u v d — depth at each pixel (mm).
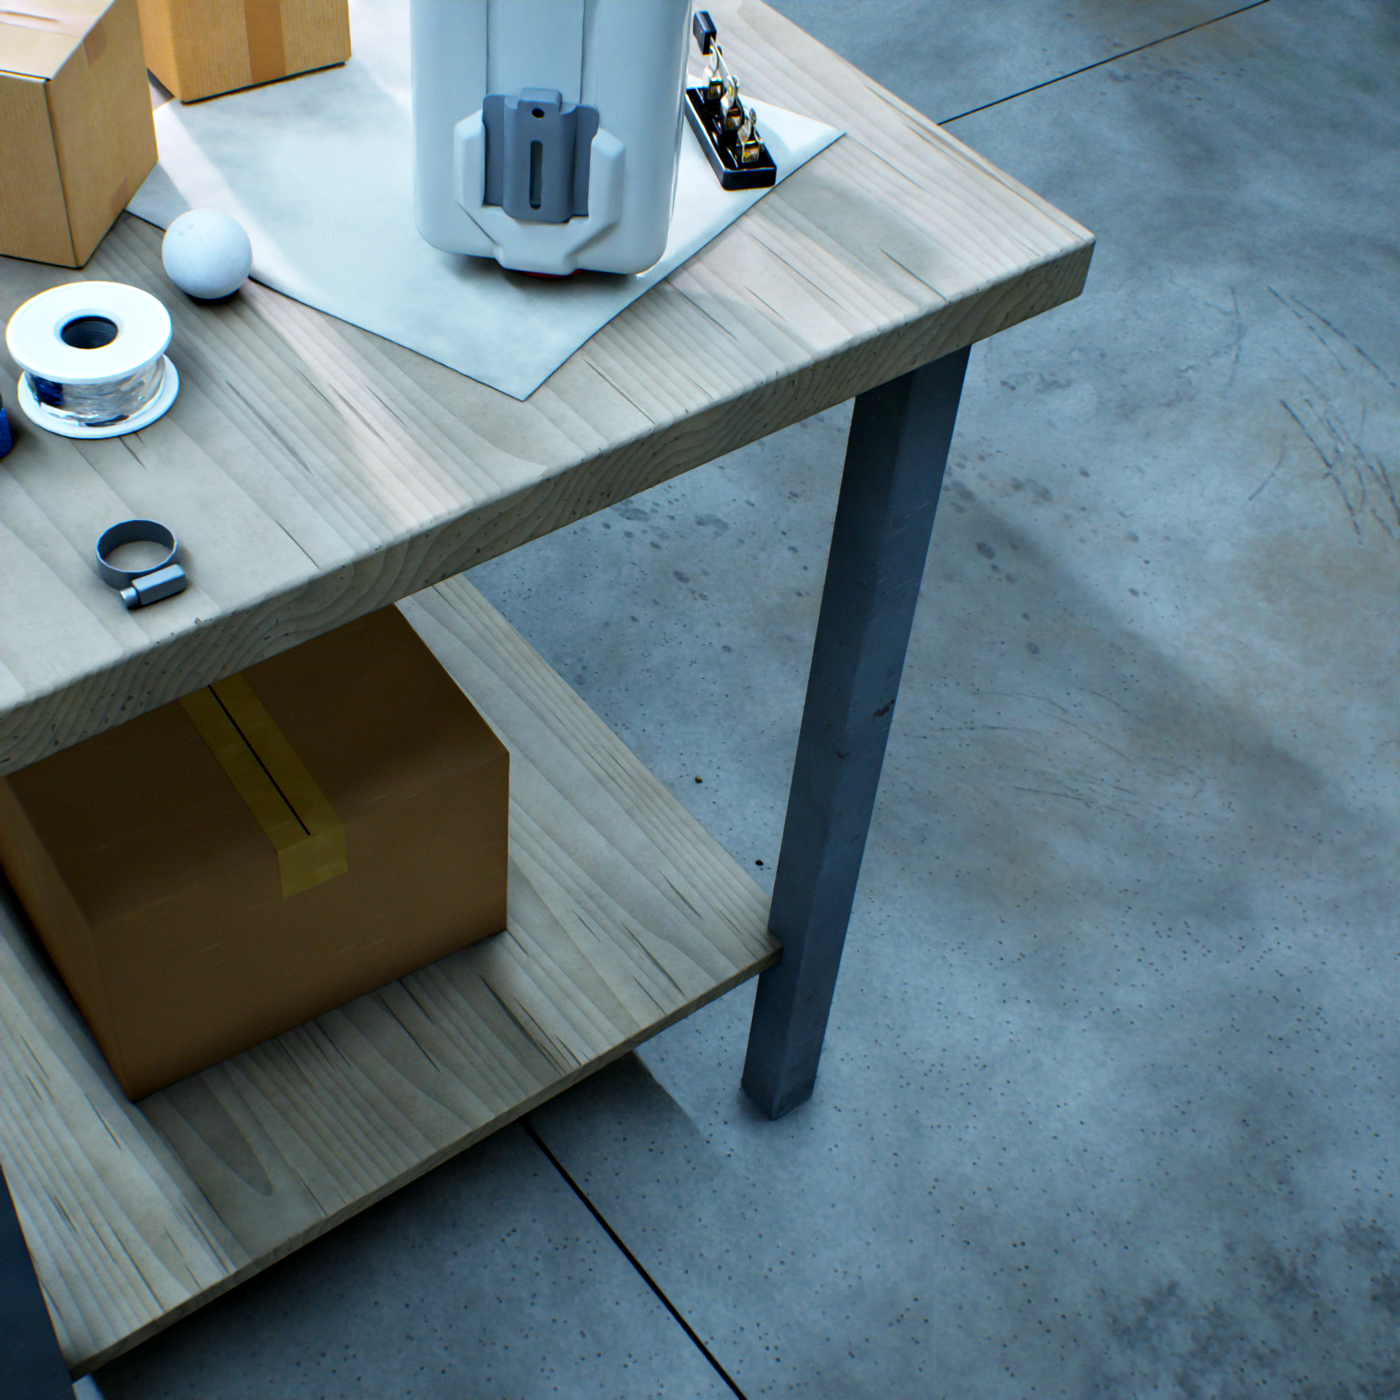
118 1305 1338
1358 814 2001
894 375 1073
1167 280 2587
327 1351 1558
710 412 995
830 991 1624
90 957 1339
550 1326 1585
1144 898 1912
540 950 1553
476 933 1543
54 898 1381
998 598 2172
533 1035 1501
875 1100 1743
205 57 1116
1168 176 2750
